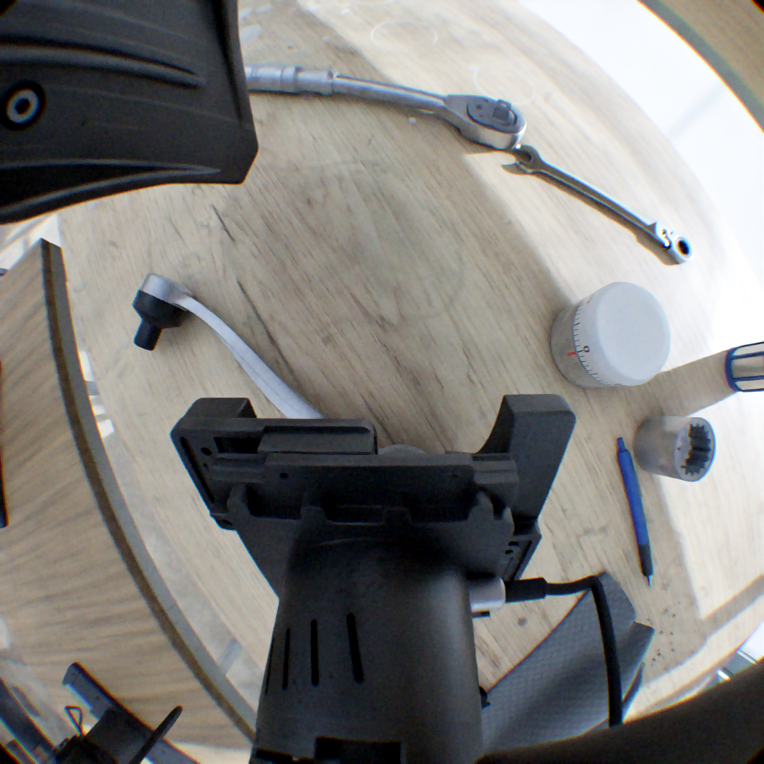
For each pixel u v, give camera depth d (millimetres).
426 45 249
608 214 235
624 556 217
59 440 251
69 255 240
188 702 232
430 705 52
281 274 234
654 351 165
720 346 226
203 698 232
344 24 253
